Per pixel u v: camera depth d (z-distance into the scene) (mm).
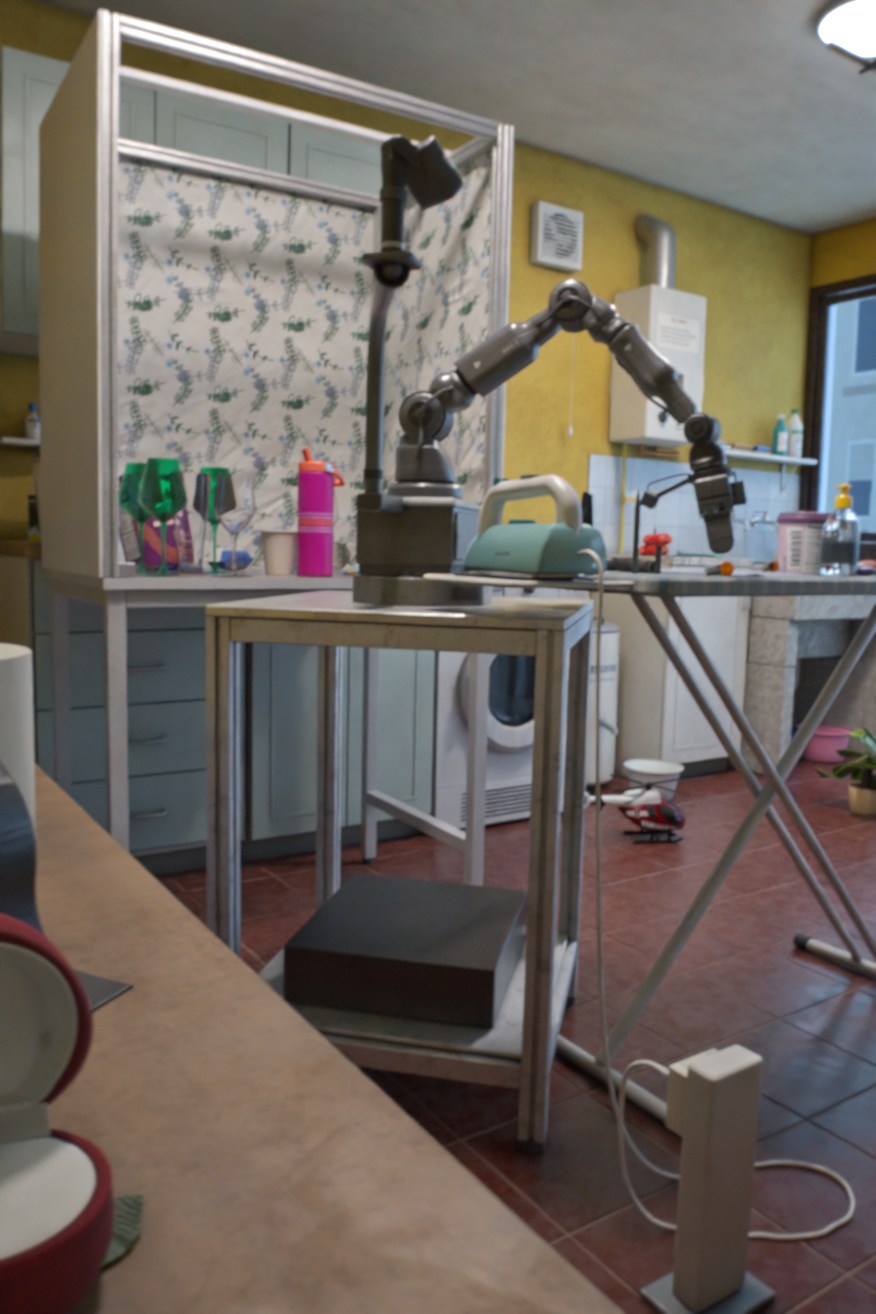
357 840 3037
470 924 1749
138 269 2368
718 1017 1949
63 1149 213
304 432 2638
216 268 2466
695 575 1528
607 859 2937
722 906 2566
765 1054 1805
